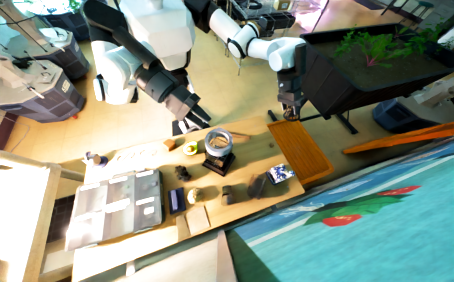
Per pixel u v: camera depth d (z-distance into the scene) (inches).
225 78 96.35
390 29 55.65
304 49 17.23
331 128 80.00
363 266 4.83
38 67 63.46
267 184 26.37
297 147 44.28
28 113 60.57
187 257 18.72
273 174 24.75
